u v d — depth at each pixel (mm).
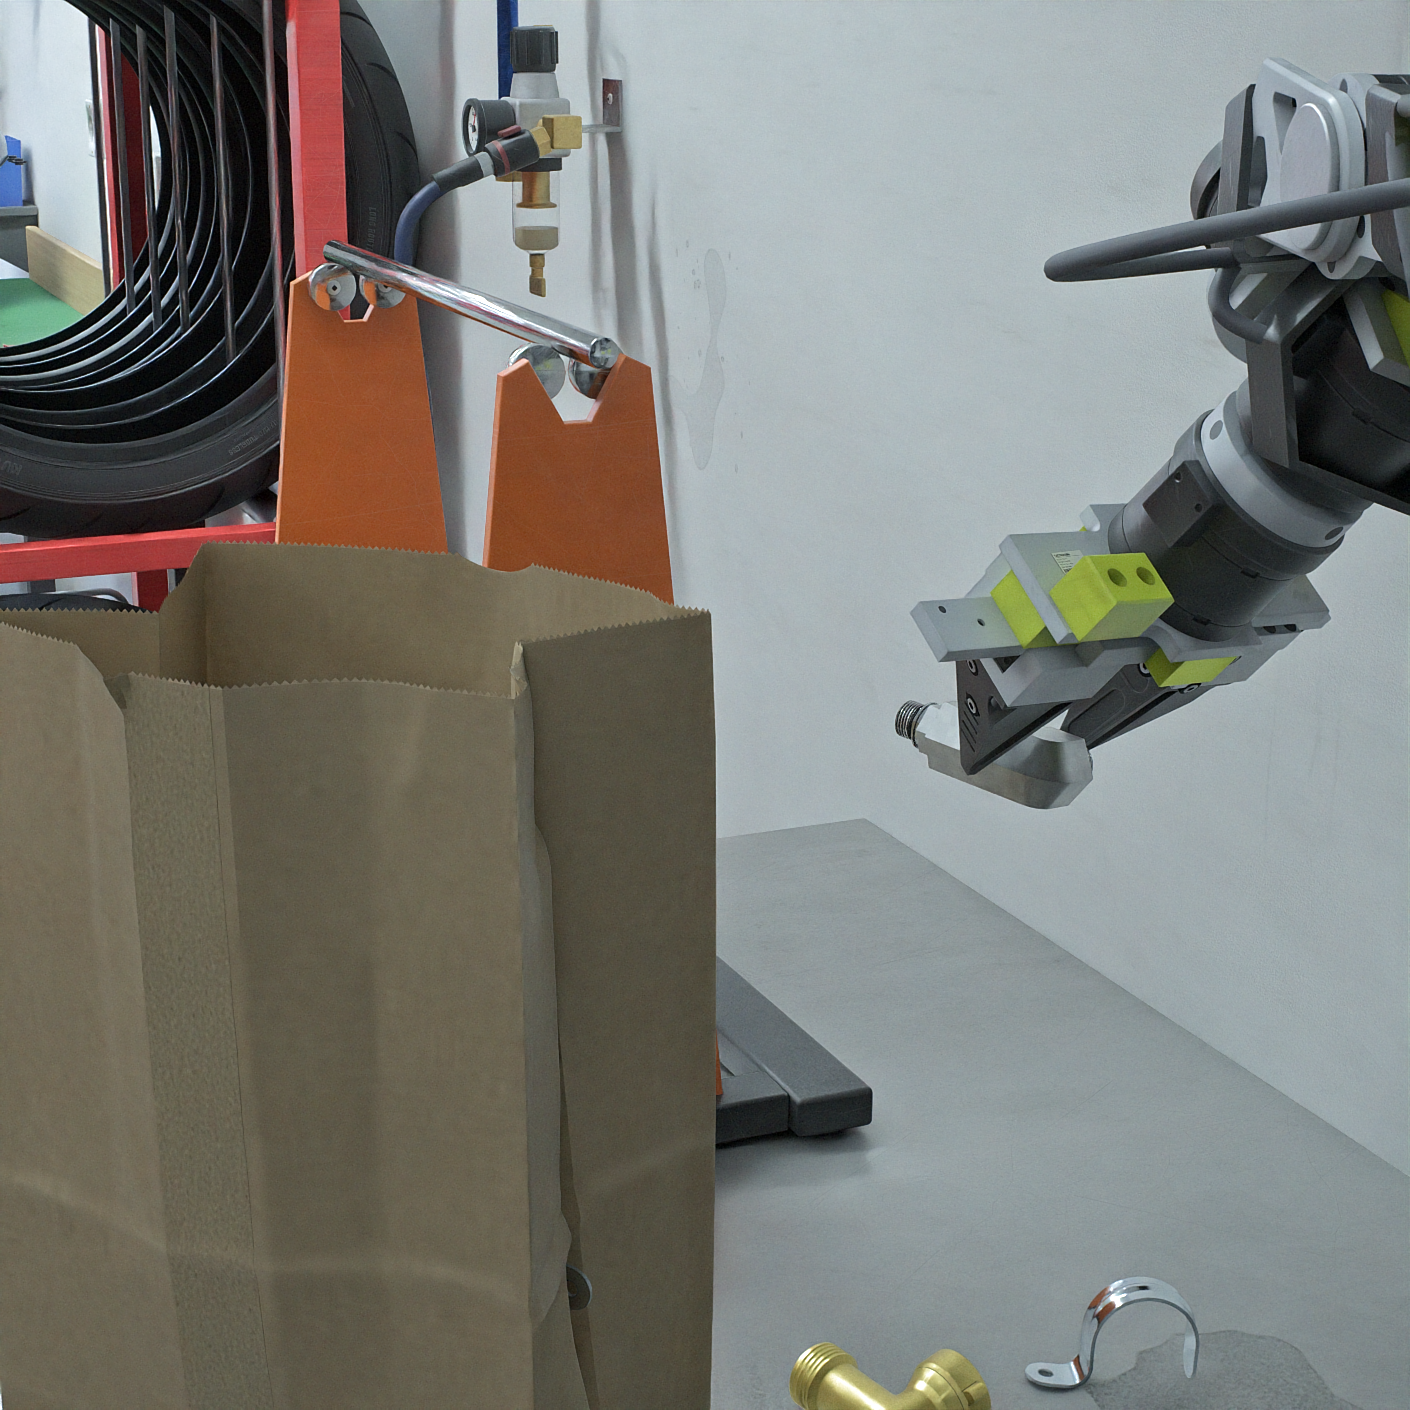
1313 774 1240
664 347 1941
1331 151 715
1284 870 1271
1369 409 780
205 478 2378
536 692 810
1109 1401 1007
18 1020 838
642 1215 875
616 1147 860
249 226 2684
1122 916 1417
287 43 2283
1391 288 790
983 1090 1284
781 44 1698
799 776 1797
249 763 753
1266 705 1270
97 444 2360
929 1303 1080
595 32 2003
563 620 878
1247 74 1229
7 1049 845
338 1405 818
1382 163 674
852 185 1625
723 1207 1163
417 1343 805
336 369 1417
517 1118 772
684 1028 872
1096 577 807
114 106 3086
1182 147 1285
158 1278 826
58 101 4267
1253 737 1283
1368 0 1141
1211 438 822
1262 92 776
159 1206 814
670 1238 890
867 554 1661
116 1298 845
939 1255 1120
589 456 1111
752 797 1878
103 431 2477
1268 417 789
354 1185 793
